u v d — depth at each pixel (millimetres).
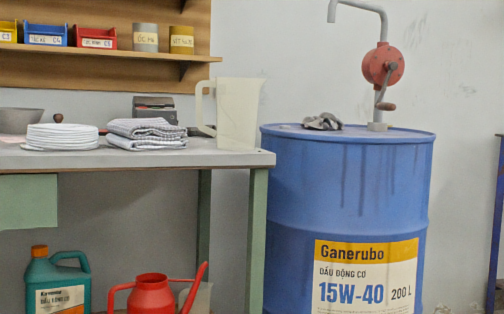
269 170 1760
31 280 1699
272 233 1755
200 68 2017
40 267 1720
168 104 1800
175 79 1990
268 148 1764
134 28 1805
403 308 1710
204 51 2014
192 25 1987
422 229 1726
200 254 2043
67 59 1856
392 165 1616
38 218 1306
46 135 1343
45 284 1713
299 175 1657
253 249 1520
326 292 1654
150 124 1430
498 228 2539
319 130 1916
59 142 1344
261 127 1811
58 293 1732
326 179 1619
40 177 1295
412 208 1681
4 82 1800
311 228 1646
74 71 1869
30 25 1794
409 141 1624
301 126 2011
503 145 2507
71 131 1358
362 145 1592
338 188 1613
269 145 1757
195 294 1716
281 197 1711
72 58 1861
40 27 1804
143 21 1926
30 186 1290
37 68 1828
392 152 1611
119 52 1729
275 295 1756
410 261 1704
